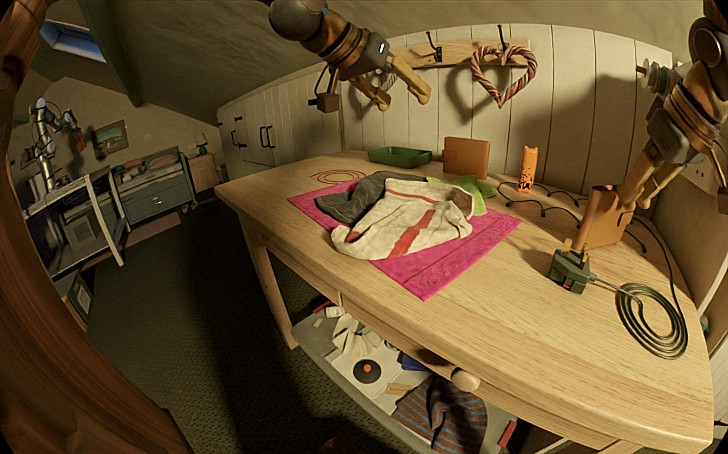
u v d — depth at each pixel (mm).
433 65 575
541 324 166
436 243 281
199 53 953
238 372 833
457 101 592
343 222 349
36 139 1091
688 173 134
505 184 498
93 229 1509
